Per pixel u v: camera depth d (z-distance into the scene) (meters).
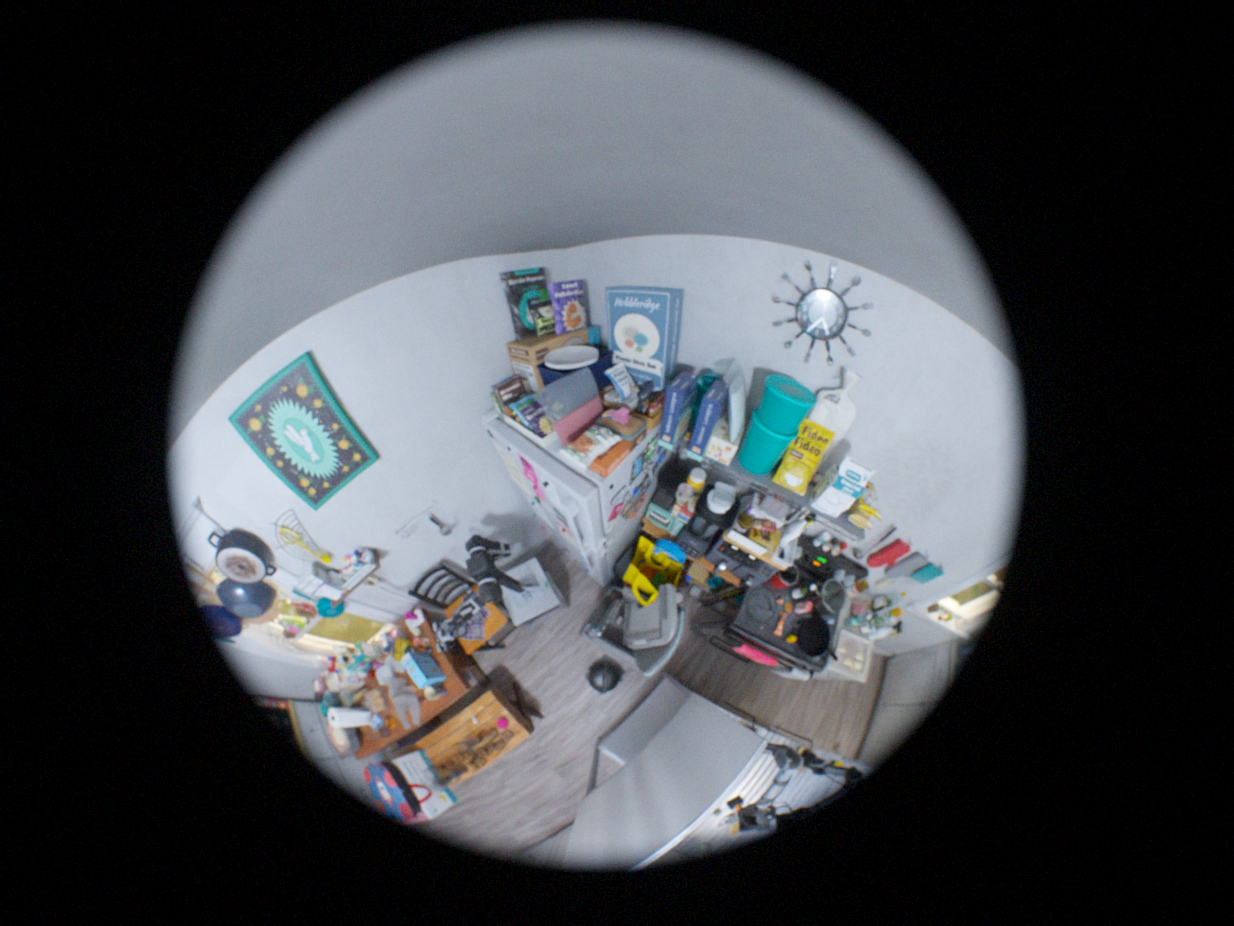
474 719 0.632
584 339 1.047
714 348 0.819
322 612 0.416
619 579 1.696
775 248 0.418
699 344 0.856
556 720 0.901
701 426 0.712
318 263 0.114
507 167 0.135
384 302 0.485
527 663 1.285
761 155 0.076
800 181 0.089
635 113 0.059
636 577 1.080
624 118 0.067
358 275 0.265
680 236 0.598
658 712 0.823
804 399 0.488
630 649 0.990
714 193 0.217
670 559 1.146
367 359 0.527
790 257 0.403
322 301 0.253
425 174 0.090
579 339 1.021
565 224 0.467
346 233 0.104
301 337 0.284
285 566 0.311
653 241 0.675
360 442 0.587
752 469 0.721
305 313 0.234
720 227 0.416
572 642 1.444
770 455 0.638
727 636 0.815
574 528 0.757
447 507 1.090
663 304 0.666
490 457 1.221
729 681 0.996
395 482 0.792
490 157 0.105
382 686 0.498
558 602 1.367
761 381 0.751
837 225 0.142
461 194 0.167
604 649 0.899
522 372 1.000
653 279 0.796
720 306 0.692
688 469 1.347
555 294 0.821
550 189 0.229
